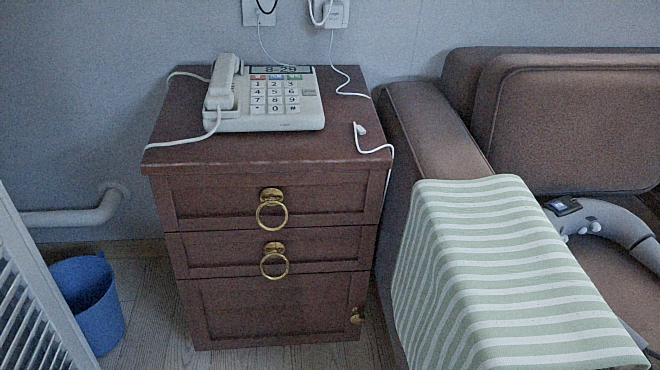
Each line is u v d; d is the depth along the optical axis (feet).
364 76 3.488
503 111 2.778
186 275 2.906
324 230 2.772
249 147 2.474
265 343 3.498
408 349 2.560
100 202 4.011
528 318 1.745
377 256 3.497
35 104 3.364
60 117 3.451
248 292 3.121
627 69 2.773
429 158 2.599
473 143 2.778
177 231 2.673
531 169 2.908
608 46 3.534
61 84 3.286
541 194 3.135
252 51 3.272
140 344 3.718
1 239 2.027
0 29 3.003
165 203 2.510
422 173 2.541
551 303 1.802
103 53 3.173
